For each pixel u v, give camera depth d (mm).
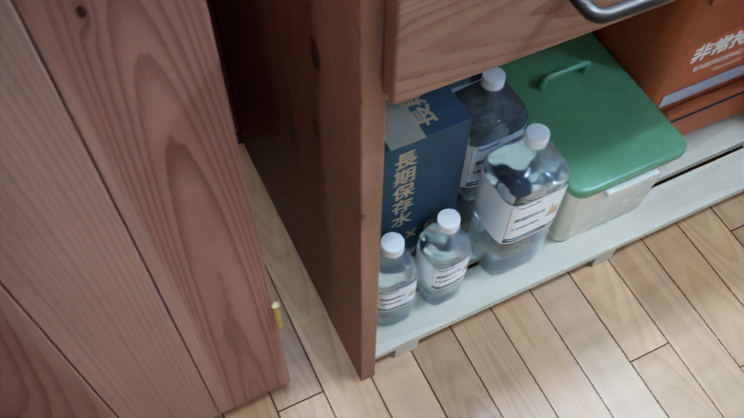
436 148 1003
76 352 792
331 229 943
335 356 1202
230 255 779
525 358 1205
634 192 1213
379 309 1105
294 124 911
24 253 632
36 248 634
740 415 1162
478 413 1157
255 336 955
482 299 1200
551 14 612
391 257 1016
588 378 1189
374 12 550
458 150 1033
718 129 1387
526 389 1178
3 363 747
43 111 524
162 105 570
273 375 1082
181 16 513
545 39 636
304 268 1284
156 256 721
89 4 474
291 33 755
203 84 572
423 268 1115
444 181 1083
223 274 802
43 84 506
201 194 677
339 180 803
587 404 1167
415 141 963
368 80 608
